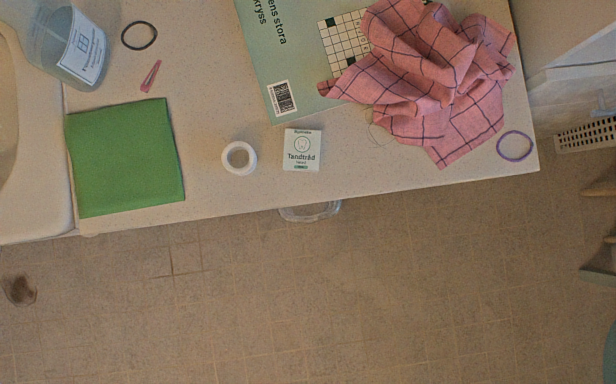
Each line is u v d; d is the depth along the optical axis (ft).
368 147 1.764
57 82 1.767
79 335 4.506
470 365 4.490
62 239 4.558
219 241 4.556
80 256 4.548
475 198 4.576
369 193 1.756
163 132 1.739
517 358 4.492
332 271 4.539
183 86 1.776
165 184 1.741
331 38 1.760
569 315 4.514
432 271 4.539
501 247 4.553
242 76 1.778
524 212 4.570
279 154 1.762
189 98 1.774
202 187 1.756
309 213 4.570
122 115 1.739
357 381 4.483
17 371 4.488
